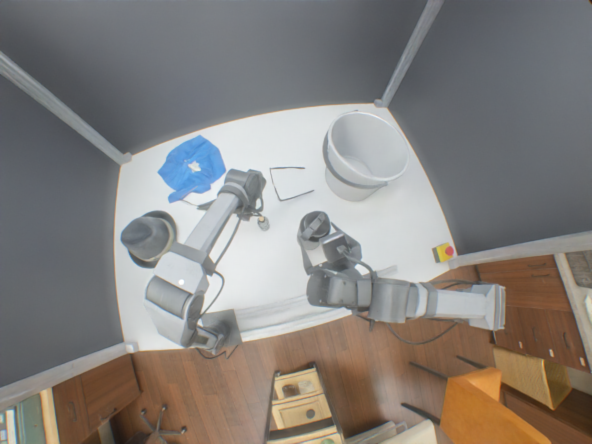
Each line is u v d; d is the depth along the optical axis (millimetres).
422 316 222
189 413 1131
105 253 602
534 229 345
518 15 224
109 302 553
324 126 846
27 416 412
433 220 728
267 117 855
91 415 665
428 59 527
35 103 327
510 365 1069
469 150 519
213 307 621
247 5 373
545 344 789
